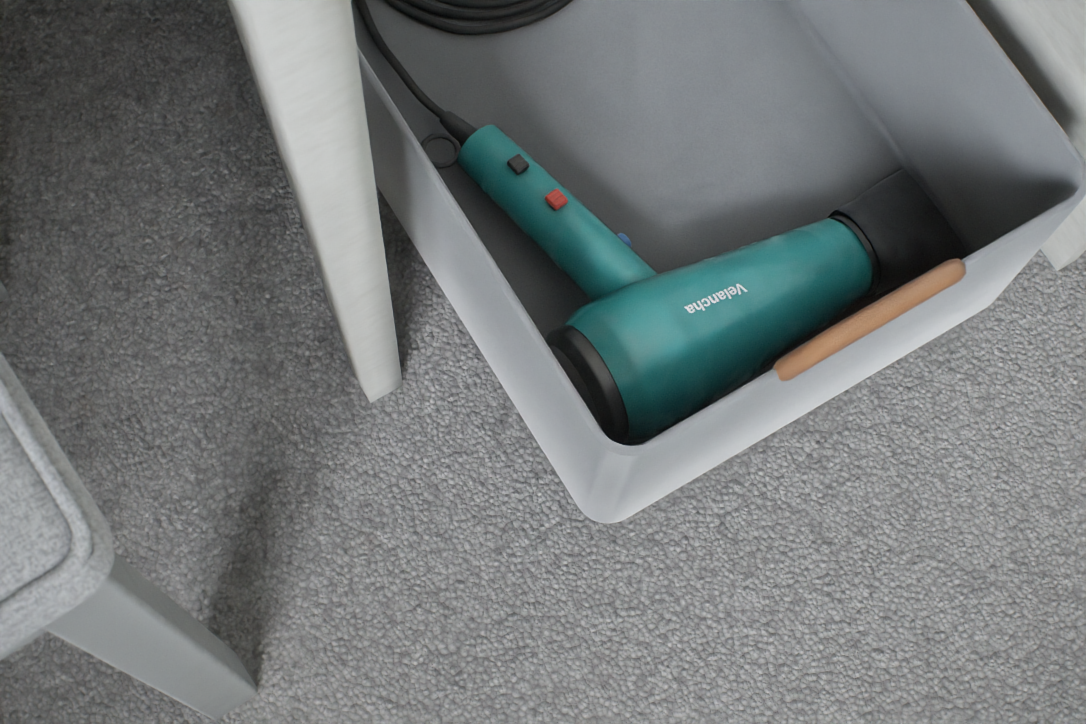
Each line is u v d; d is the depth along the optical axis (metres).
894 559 0.966
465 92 1.035
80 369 0.977
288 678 0.930
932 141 0.991
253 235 1.007
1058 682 0.949
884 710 0.940
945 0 0.893
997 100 0.898
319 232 0.707
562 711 0.932
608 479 0.856
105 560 0.519
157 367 0.980
